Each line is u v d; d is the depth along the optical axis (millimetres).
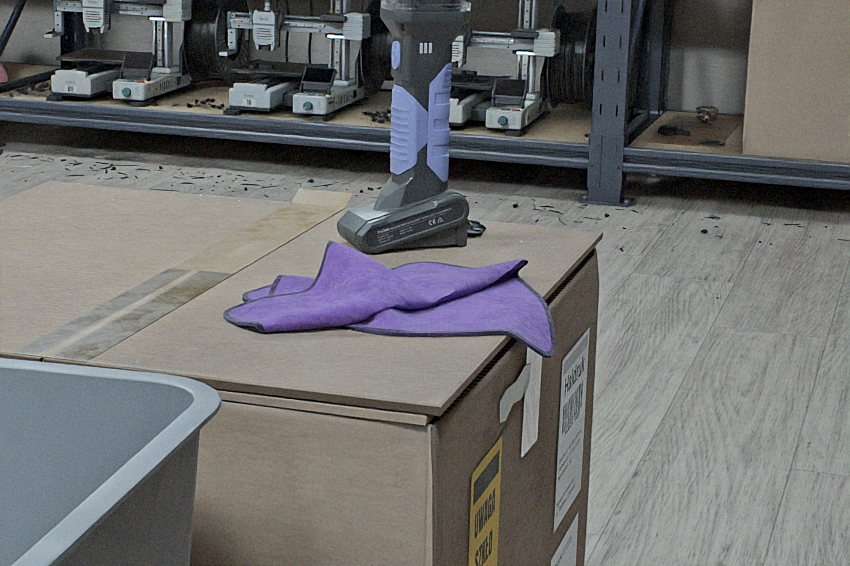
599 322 3017
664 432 2478
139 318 1138
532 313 1176
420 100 1317
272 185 4056
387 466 1005
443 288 1193
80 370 965
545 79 4263
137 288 1209
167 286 1217
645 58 4465
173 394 947
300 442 1016
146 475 820
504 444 1152
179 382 949
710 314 3088
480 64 4643
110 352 1066
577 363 1365
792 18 3799
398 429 1000
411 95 1316
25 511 981
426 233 1335
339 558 1026
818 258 3518
